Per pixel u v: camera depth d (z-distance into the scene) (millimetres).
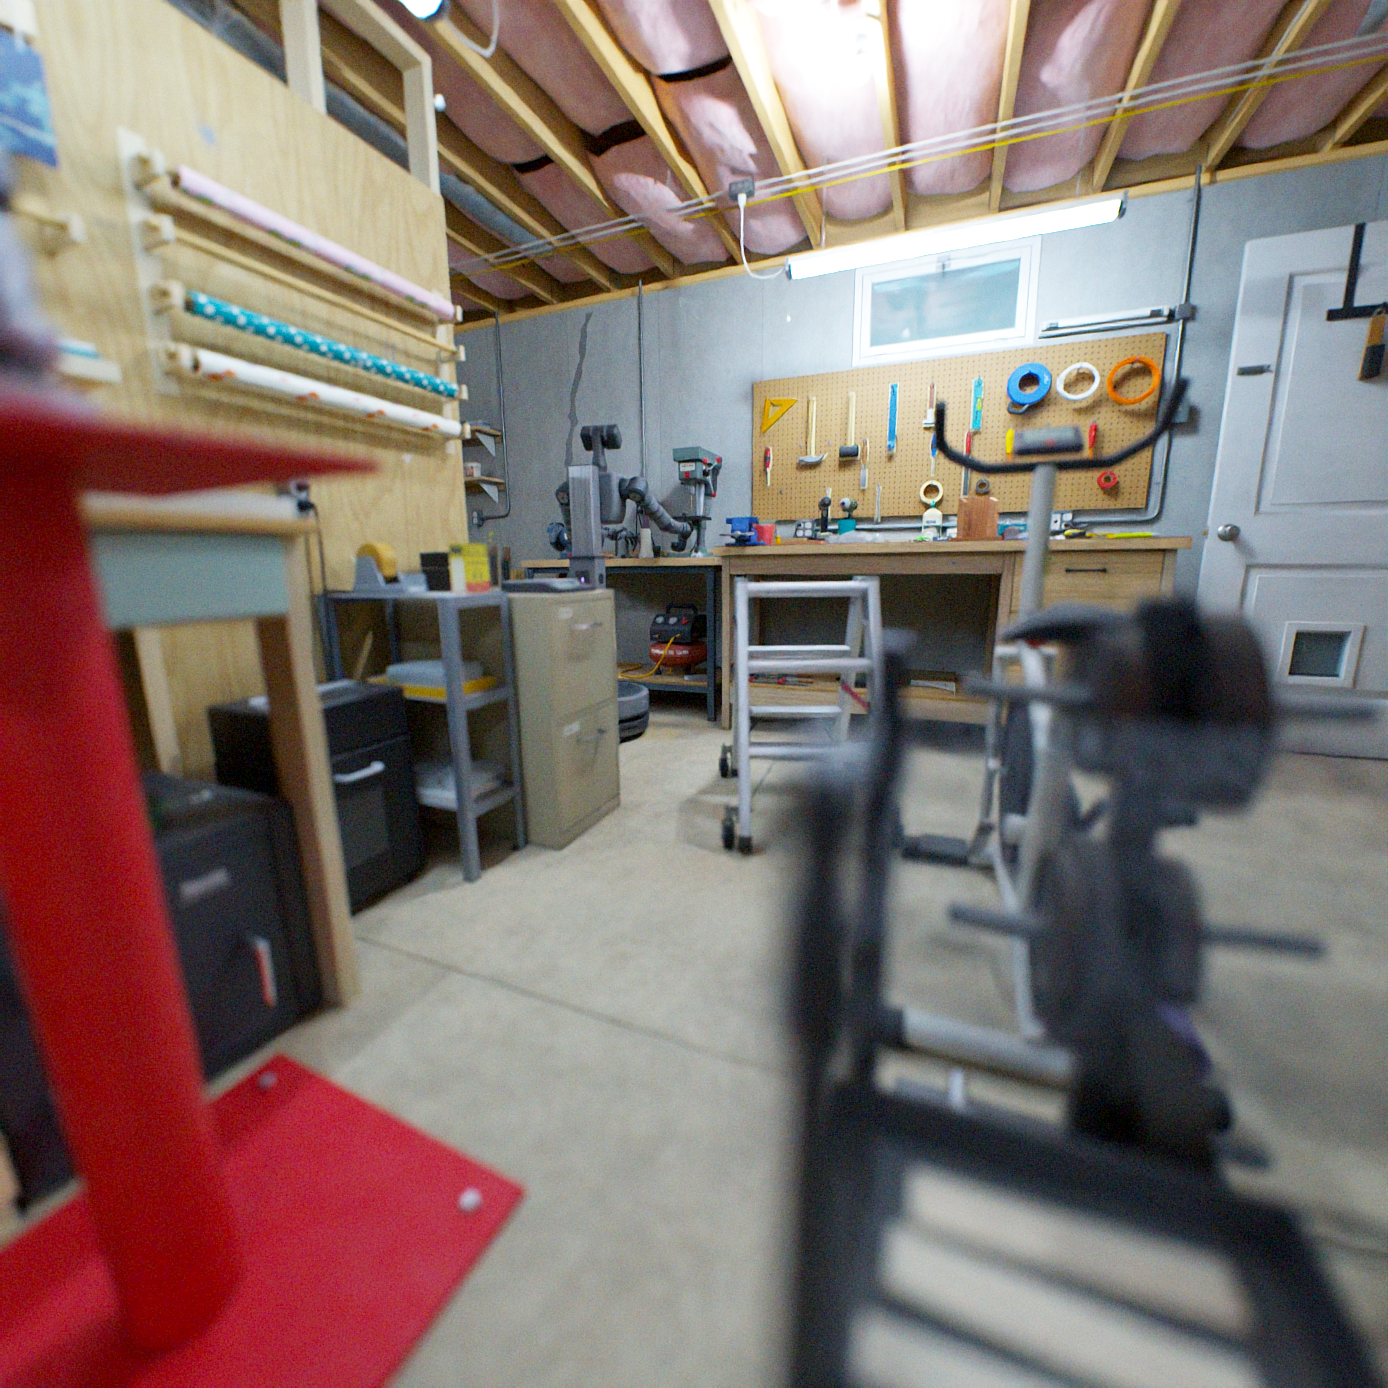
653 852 1736
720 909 1444
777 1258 245
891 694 462
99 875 528
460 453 2069
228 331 1375
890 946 198
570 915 1426
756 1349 623
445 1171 804
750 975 1210
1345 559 2332
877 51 1845
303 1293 663
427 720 1861
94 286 1148
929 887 1528
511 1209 758
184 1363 600
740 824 1686
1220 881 224
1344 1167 794
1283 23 1824
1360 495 2282
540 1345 628
